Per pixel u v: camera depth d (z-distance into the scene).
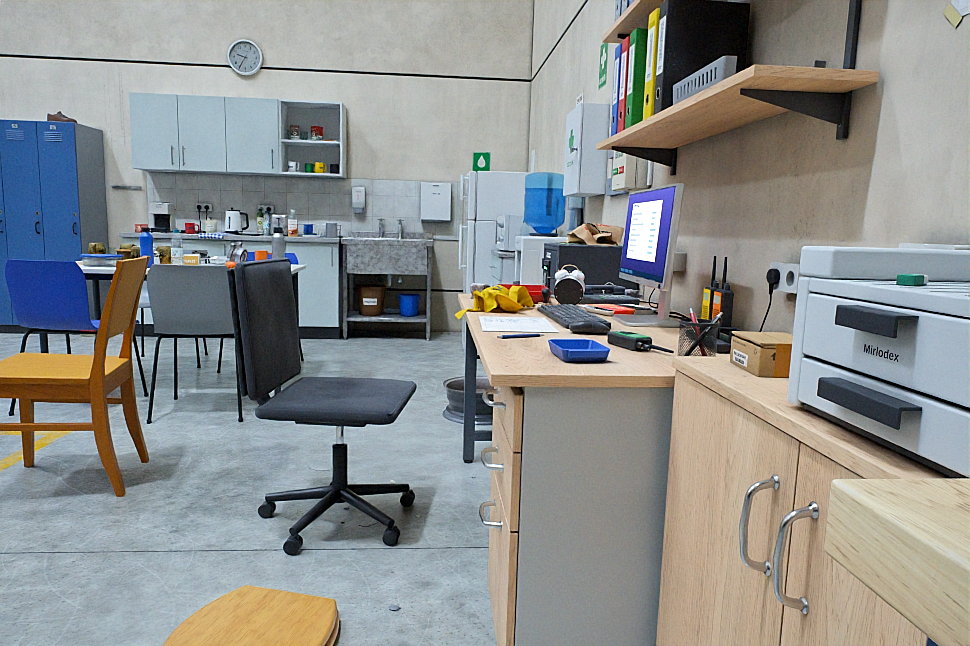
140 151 5.809
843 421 0.832
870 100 1.414
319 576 1.954
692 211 2.367
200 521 2.289
